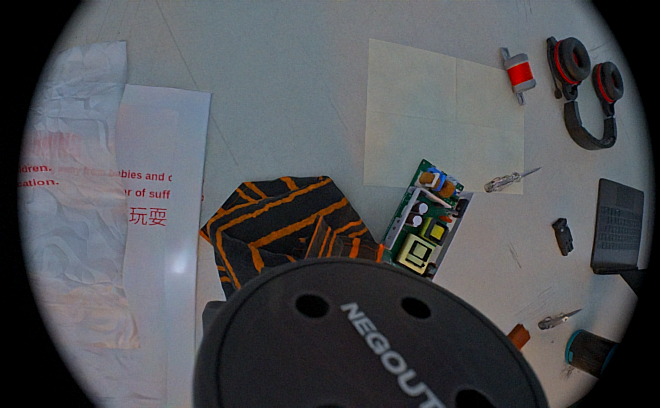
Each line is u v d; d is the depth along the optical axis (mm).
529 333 473
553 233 482
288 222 335
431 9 413
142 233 312
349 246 370
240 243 309
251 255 304
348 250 370
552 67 470
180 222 325
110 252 287
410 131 405
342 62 379
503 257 451
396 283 65
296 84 363
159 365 318
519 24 460
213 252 341
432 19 414
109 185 290
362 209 388
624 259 546
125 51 292
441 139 418
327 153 375
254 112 351
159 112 317
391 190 399
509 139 451
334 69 376
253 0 348
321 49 371
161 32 320
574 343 487
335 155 378
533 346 477
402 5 401
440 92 417
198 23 331
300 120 365
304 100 366
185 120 325
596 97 518
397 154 400
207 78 336
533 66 467
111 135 274
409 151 405
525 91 462
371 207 391
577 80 462
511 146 453
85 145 267
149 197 314
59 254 266
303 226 337
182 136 324
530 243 467
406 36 402
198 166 329
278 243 334
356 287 61
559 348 498
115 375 303
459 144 426
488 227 442
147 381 313
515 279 459
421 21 409
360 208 387
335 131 377
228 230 327
